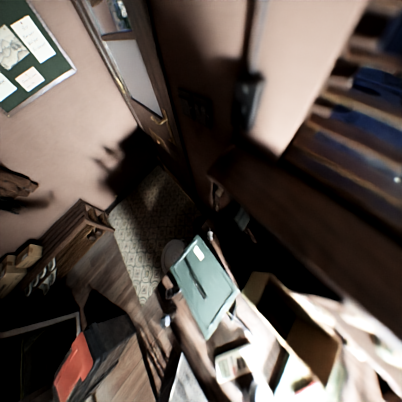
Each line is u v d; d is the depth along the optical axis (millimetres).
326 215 223
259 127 273
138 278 1277
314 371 248
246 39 194
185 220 1475
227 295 381
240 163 313
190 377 771
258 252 493
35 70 714
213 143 455
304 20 135
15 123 756
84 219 1189
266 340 376
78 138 1084
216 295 386
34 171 950
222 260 504
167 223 1500
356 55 130
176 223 1479
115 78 937
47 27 665
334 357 228
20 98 720
